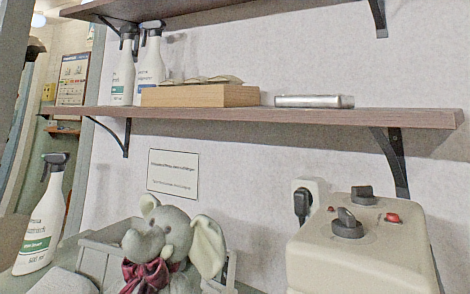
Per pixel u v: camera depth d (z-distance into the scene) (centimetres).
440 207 58.7
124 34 100.7
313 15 80.7
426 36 66.0
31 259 87.9
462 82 60.9
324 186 68.8
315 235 35.8
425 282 29.5
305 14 82.0
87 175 113.8
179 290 56.1
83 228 108.7
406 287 29.6
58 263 88.9
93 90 123.5
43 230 89.4
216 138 88.1
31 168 432.3
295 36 82.1
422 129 62.7
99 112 83.3
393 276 30.1
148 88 79.4
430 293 29.2
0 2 196.1
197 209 86.2
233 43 92.5
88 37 432.6
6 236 362.6
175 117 68.7
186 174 90.7
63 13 105.8
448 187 58.7
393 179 63.4
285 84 80.6
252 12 91.4
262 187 77.7
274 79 82.6
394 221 39.4
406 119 45.2
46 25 482.8
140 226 90.7
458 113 49.1
